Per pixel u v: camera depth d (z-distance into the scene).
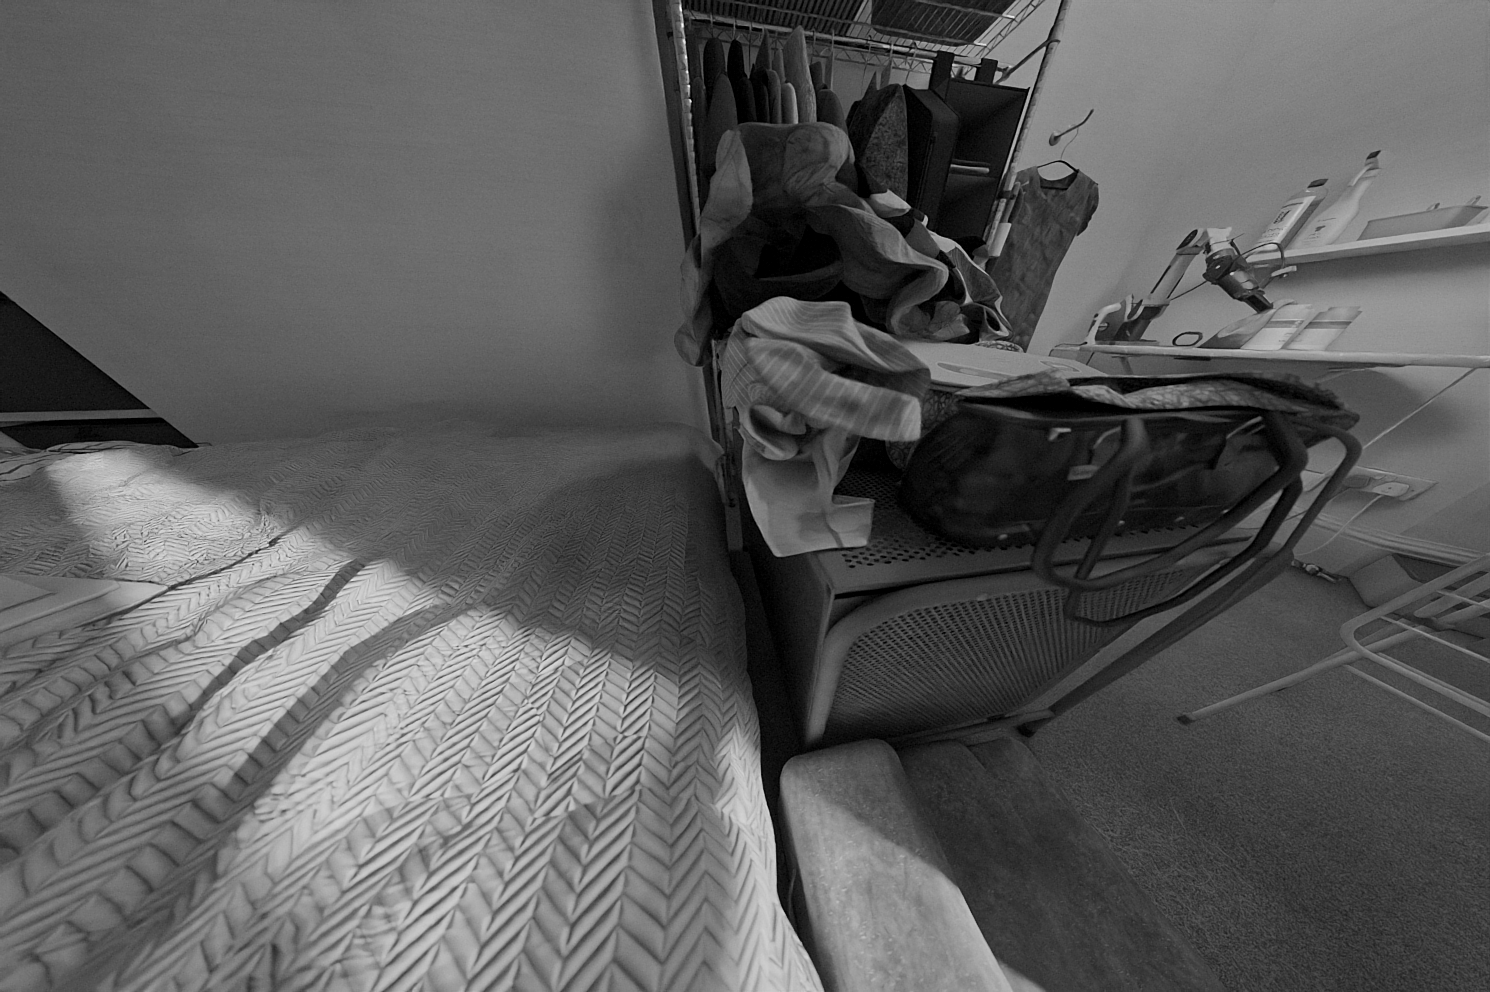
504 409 1.220
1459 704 0.769
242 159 0.775
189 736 0.248
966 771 0.478
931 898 0.303
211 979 0.166
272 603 0.375
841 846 0.336
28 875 0.183
